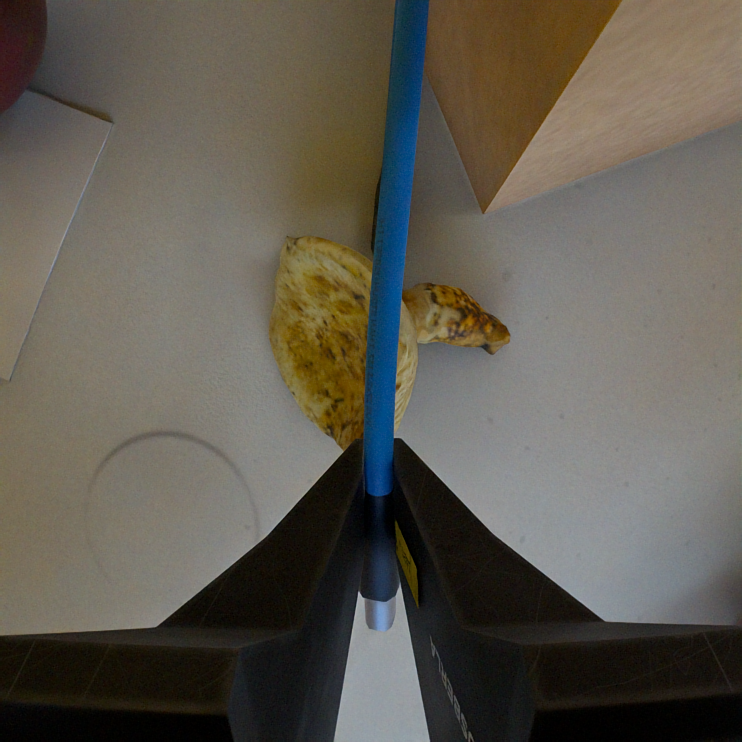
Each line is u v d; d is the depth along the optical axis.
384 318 0.107
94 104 0.199
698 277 0.190
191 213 0.198
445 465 0.196
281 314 0.186
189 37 0.196
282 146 0.196
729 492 0.191
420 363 0.196
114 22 0.198
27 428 0.204
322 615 0.082
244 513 0.200
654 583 0.193
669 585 0.193
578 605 0.073
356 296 0.157
